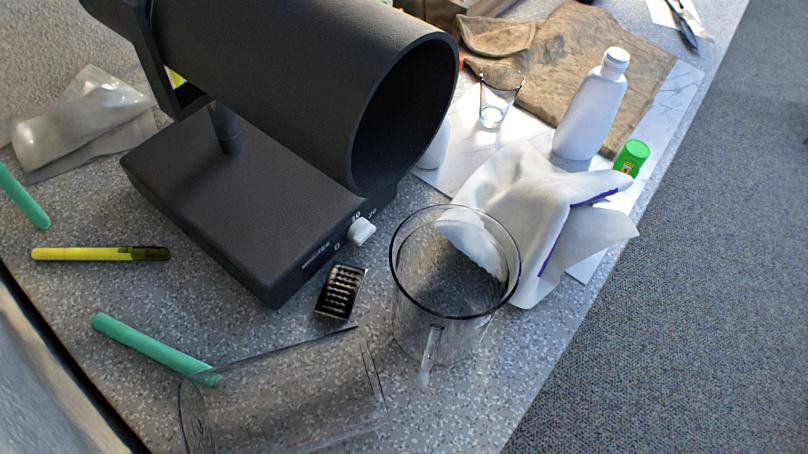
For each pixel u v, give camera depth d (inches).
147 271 16.42
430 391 14.62
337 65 8.47
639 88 23.53
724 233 64.04
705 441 47.57
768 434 47.96
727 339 54.64
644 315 56.10
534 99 22.07
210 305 15.84
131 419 13.55
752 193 68.96
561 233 16.34
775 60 92.85
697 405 49.87
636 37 26.41
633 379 51.46
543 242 15.05
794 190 70.14
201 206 15.97
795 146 76.55
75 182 18.52
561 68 23.73
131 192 18.36
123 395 13.93
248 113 10.28
